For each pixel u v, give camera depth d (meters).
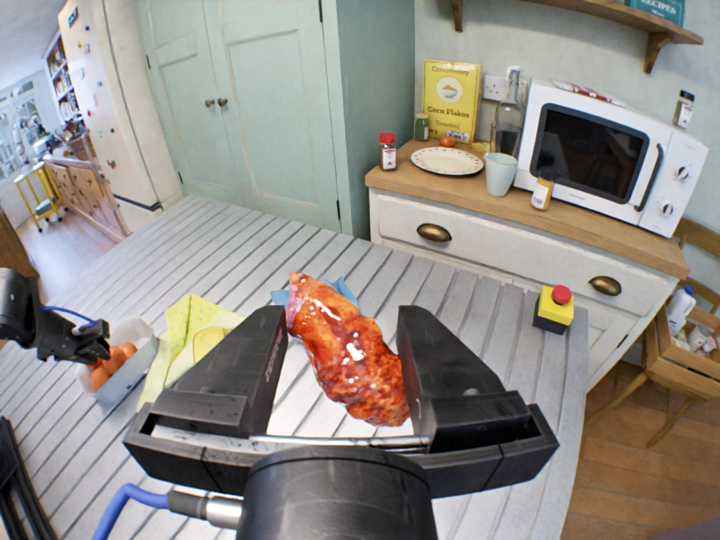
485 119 0.998
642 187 0.527
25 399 0.410
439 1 0.787
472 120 0.920
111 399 0.424
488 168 0.671
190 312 0.611
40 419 0.383
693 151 0.396
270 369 0.128
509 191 0.731
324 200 0.922
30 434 0.348
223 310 0.613
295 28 0.604
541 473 0.337
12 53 1.314
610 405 0.924
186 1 0.657
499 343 0.521
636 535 0.592
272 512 0.055
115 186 1.385
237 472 0.078
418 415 0.110
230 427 0.084
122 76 0.887
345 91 0.680
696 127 0.552
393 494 0.061
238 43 0.699
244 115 0.869
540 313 0.514
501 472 0.084
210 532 0.296
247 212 0.921
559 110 0.547
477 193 0.722
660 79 0.554
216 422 0.083
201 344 0.453
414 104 1.092
